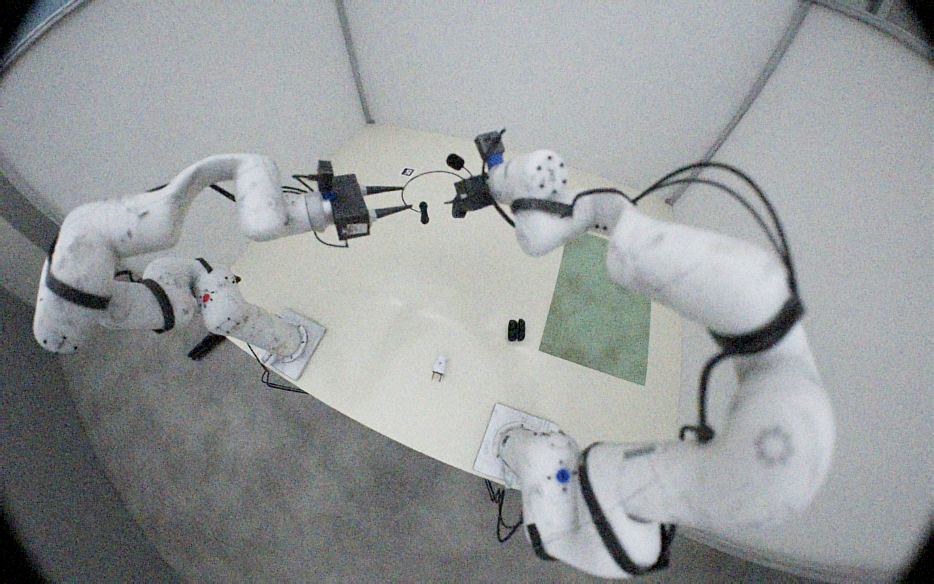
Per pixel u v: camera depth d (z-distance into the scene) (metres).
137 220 0.197
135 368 1.269
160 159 0.453
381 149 1.130
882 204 0.161
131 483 0.866
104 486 0.733
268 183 0.329
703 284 0.171
